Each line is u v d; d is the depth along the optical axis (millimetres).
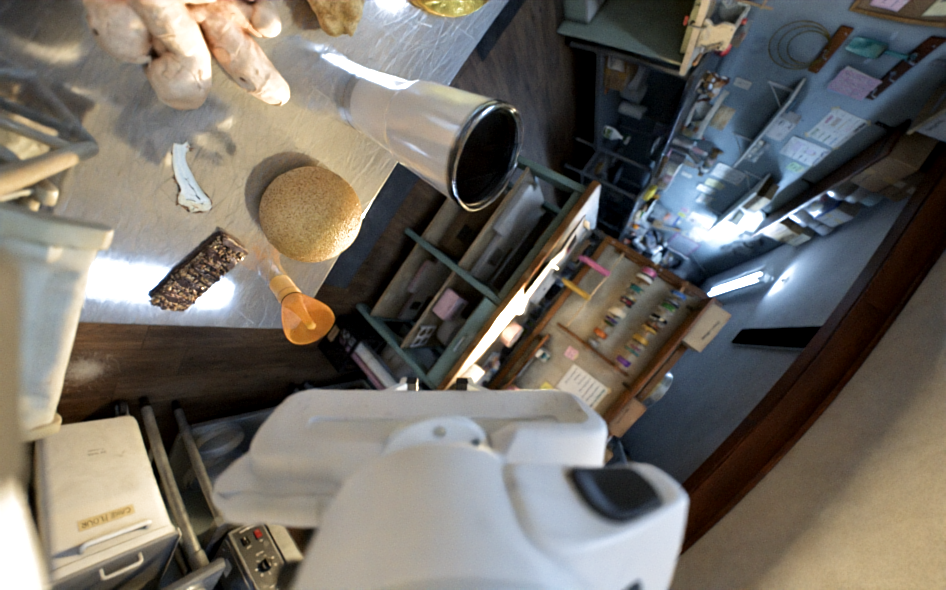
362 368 1830
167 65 166
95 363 911
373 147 368
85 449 823
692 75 1369
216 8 166
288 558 1033
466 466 81
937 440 662
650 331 1576
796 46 1310
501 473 83
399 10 283
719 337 2743
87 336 849
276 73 224
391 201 1567
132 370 1036
